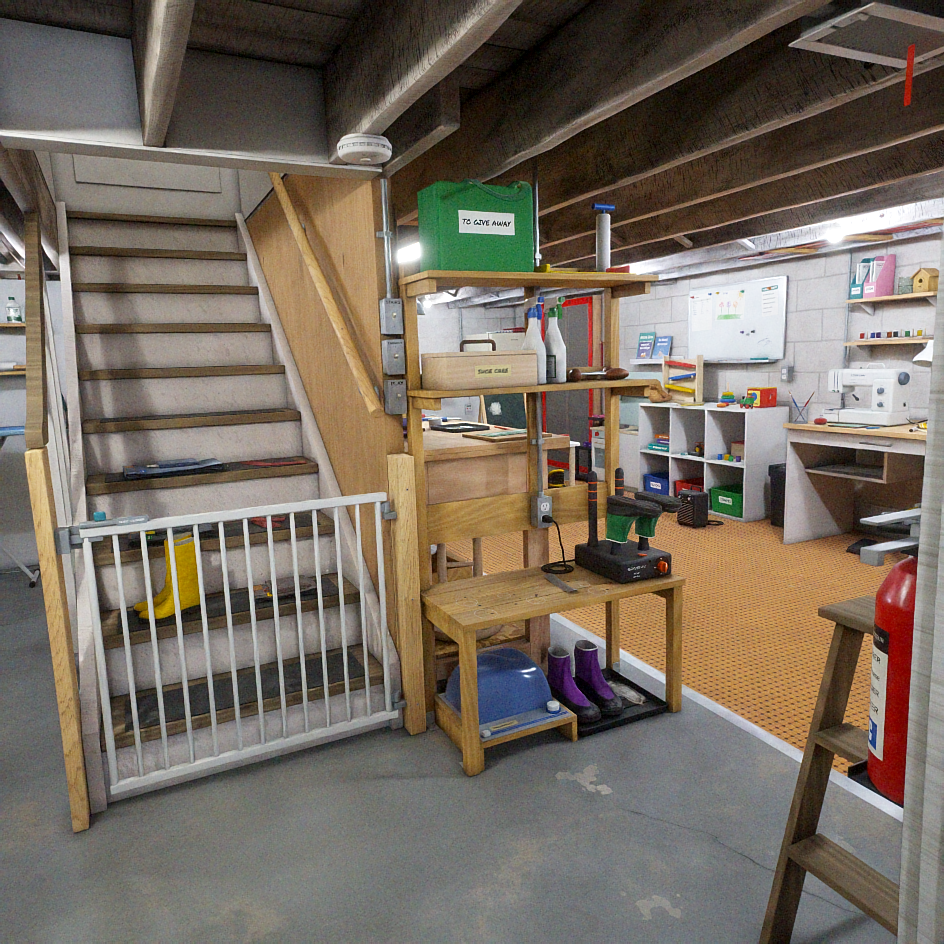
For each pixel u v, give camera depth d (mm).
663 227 3404
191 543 2304
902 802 902
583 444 6731
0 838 1885
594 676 2451
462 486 2419
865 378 3977
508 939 1494
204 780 2097
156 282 3680
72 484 2482
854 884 1322
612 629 2652
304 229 2832
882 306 4306
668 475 5967
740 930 1502
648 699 2472
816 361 4739
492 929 1521
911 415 4216
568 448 5644
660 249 4092
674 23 1387
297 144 1907
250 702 2135
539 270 2169
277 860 1752
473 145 2156
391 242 2153
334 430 2760
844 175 2568
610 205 2378
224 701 2145
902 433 3598
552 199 2615
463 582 2353
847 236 3674
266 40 1742
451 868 1702
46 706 2600
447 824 1859
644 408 5798
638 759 2123
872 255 4332
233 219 4051
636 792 1967
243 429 2998
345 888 1651
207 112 1804
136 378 3006
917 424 3925
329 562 2719
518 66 1896
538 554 2590
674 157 2045
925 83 1863
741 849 1737
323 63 1881
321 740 2264
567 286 2374
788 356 4929
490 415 5965
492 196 2034
